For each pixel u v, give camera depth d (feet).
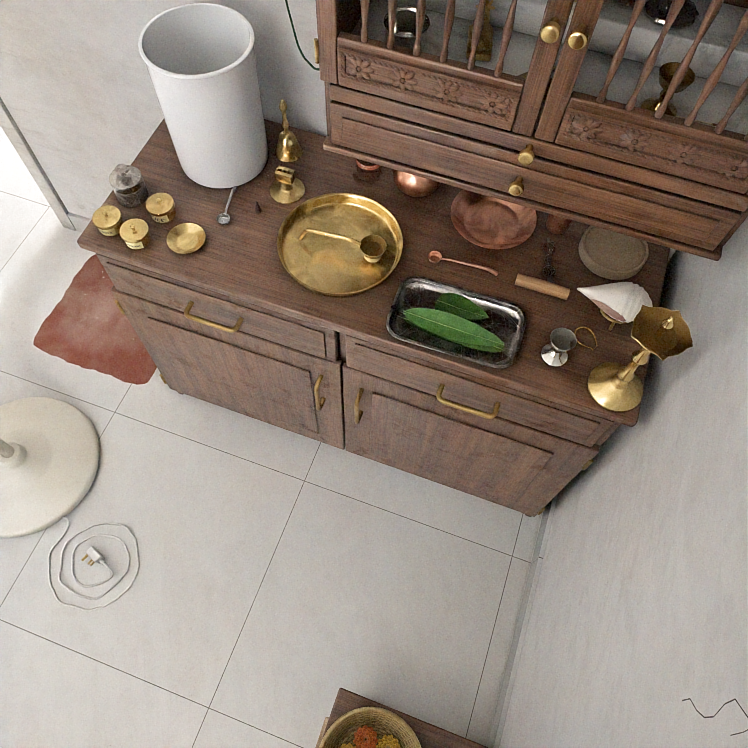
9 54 5.108
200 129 3.875
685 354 3.541
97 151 5.818
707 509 2.642
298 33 4.003
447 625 5.413
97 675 5.194
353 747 4.510
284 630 5.372
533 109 2.738
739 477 2.460
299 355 4.450
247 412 5.896
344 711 4.677
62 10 4.518
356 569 5.604
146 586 5.508
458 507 5.866
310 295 3.979
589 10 2.311
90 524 5.735
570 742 3.329
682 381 3.446
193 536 5.704
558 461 4.459
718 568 2.390
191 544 5.673
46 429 5.959
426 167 3.240
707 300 3.475
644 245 4.107
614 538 3.712
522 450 4.470
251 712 5.097
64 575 5.535
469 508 5.864
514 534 5.766
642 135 2.657
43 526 5.636
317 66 4.167
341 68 2.885
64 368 6.422
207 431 6.151
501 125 2.864
